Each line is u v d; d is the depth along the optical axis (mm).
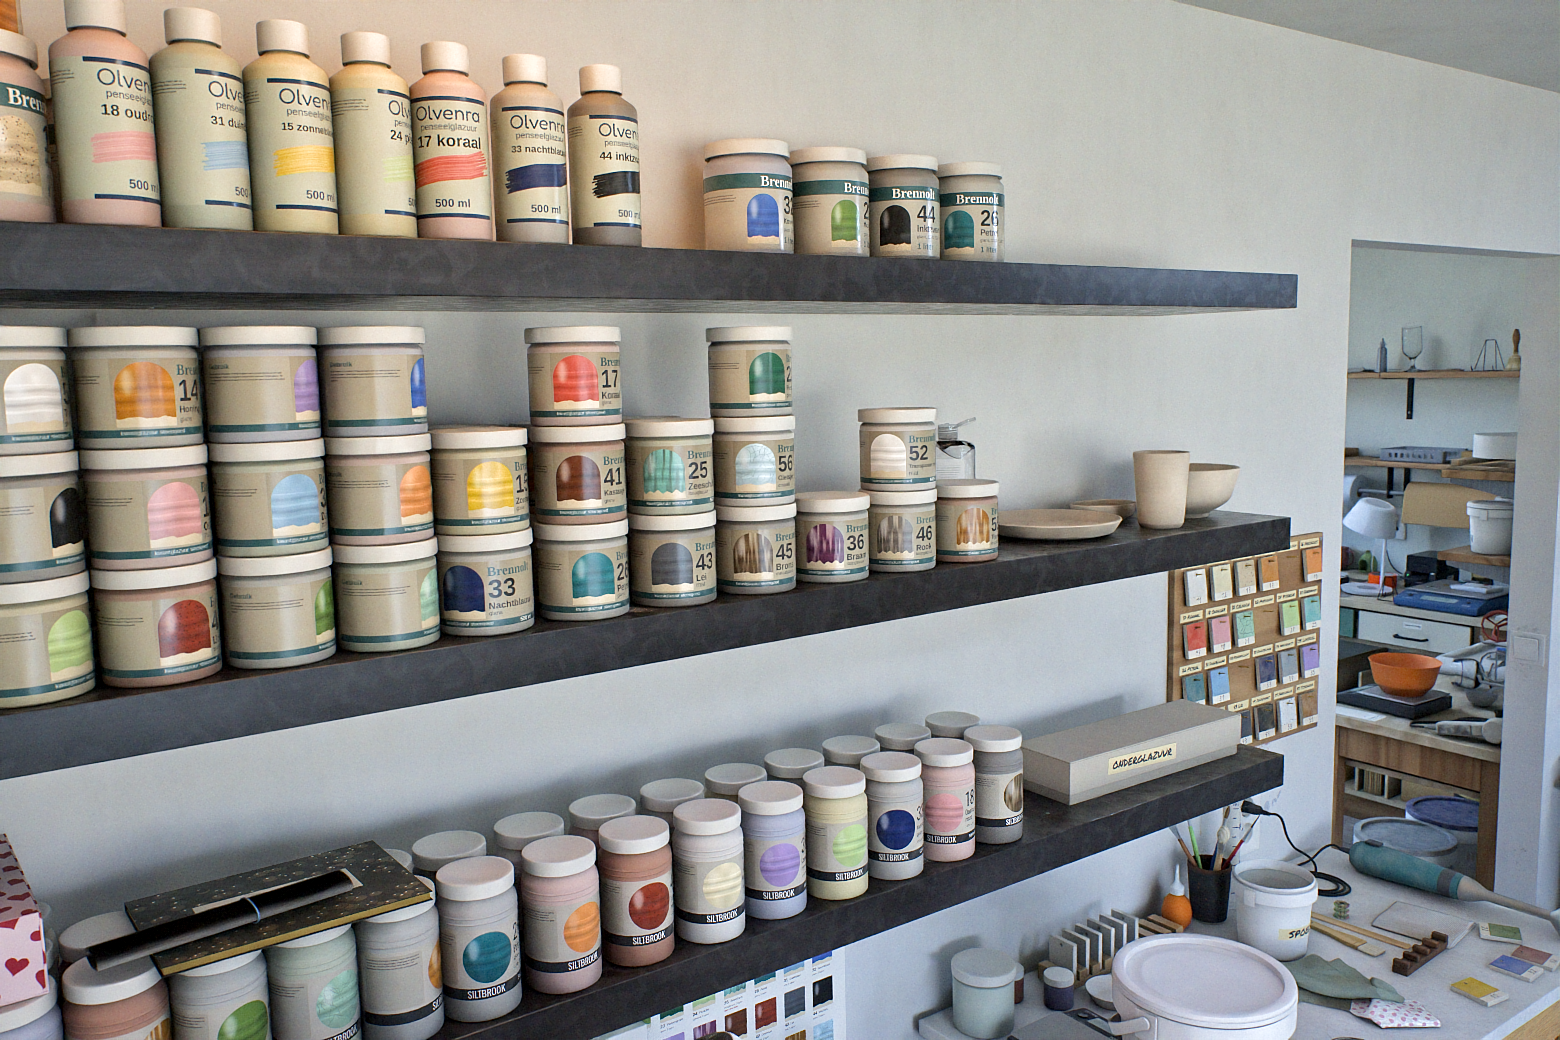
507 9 1367
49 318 1141
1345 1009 1846
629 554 1365
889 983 1834
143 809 1223
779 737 1675
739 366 1305
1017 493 1901
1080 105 1907
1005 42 1805
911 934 1851
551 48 1401
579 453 1194
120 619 983
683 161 1512
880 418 1437
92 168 933
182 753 1240
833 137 1640
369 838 1358
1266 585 2259
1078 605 2005
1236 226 2160
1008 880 1581
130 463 967
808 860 1447
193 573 1004
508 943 1193
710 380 1336
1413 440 5155
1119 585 2061
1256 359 2228
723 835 1329
